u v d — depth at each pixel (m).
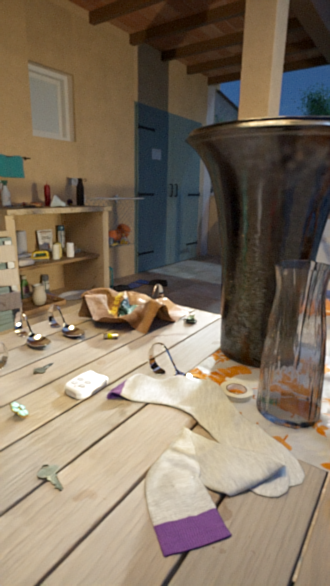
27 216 3.218
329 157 0.476
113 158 3.979
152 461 0.393
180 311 0.869
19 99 2.979
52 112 3.437
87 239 3.362
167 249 5.104
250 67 2.226
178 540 0.302
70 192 3.569
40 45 3.054
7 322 2.552
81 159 3.614
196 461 0.382
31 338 0.693
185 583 0.271
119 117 3.953
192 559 0.289
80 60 3.411
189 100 5.002
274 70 2.191
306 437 0.435
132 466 0.386
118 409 0.486
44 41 3.078
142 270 4.702
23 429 0.442
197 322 0.816
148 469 0.383
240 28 3.702
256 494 0.352
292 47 4.040
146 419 0.465
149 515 0.328
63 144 3.408
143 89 4.196
